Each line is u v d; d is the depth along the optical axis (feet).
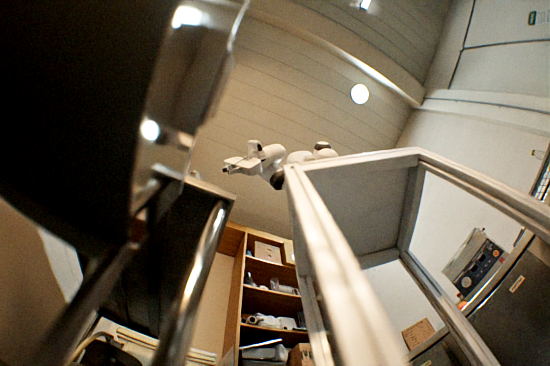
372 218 1.783
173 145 0.783
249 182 8.567
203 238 1.079
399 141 8.054
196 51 0.579
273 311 5.882
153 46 0.395
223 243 7.839
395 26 6.155
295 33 6.173
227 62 0.623
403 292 5.257
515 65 2.843
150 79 0.428
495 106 3.471
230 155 8.059
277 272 6.839
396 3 5.713
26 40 0.289
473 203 4.006
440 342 1.650
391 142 8.195
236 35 6.259
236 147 7.948
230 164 2.627
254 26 6.162
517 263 1.163
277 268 6.756
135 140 0.486
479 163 4.068
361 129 7.915
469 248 2.564
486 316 1.261
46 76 0.364
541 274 0.837
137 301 2.227
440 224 4.933
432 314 3.927
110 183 0.529
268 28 6.221
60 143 0.458
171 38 0.406
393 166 1.449
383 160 1.424
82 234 0.579
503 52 3.202
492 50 3.618
